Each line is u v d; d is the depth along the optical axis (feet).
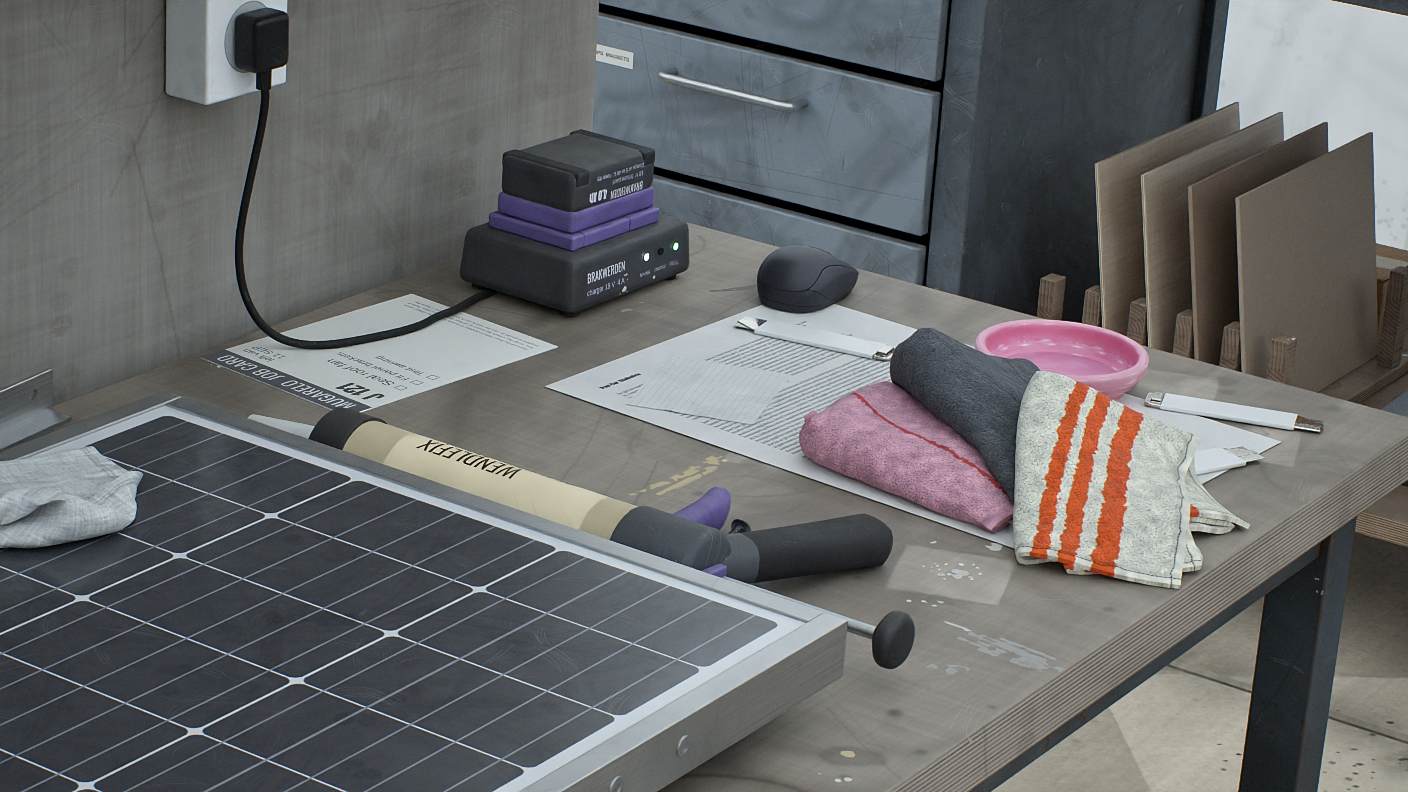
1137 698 12.862
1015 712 6.271
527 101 8.809
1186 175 13.736
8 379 7.412
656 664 5.861
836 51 13.699
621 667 5.840
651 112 14.310
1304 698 7.891
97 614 5.899
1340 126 16.487
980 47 13.358
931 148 13.592
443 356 7.790
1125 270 13.810
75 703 5.571
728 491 7.142
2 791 5.269
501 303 8.174
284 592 6.038
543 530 6.364
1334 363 14.123
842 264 8.298
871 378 7.839
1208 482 7.370
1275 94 16.641
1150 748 12.465
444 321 8.015
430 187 8.546
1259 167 13.825
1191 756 12.425
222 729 5.518
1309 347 13.896
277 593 6.032
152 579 6.052
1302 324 13.817
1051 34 13.944
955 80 13.462
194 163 7.754
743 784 5.883
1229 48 16.717
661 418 7.509
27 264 7.370
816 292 8.217
